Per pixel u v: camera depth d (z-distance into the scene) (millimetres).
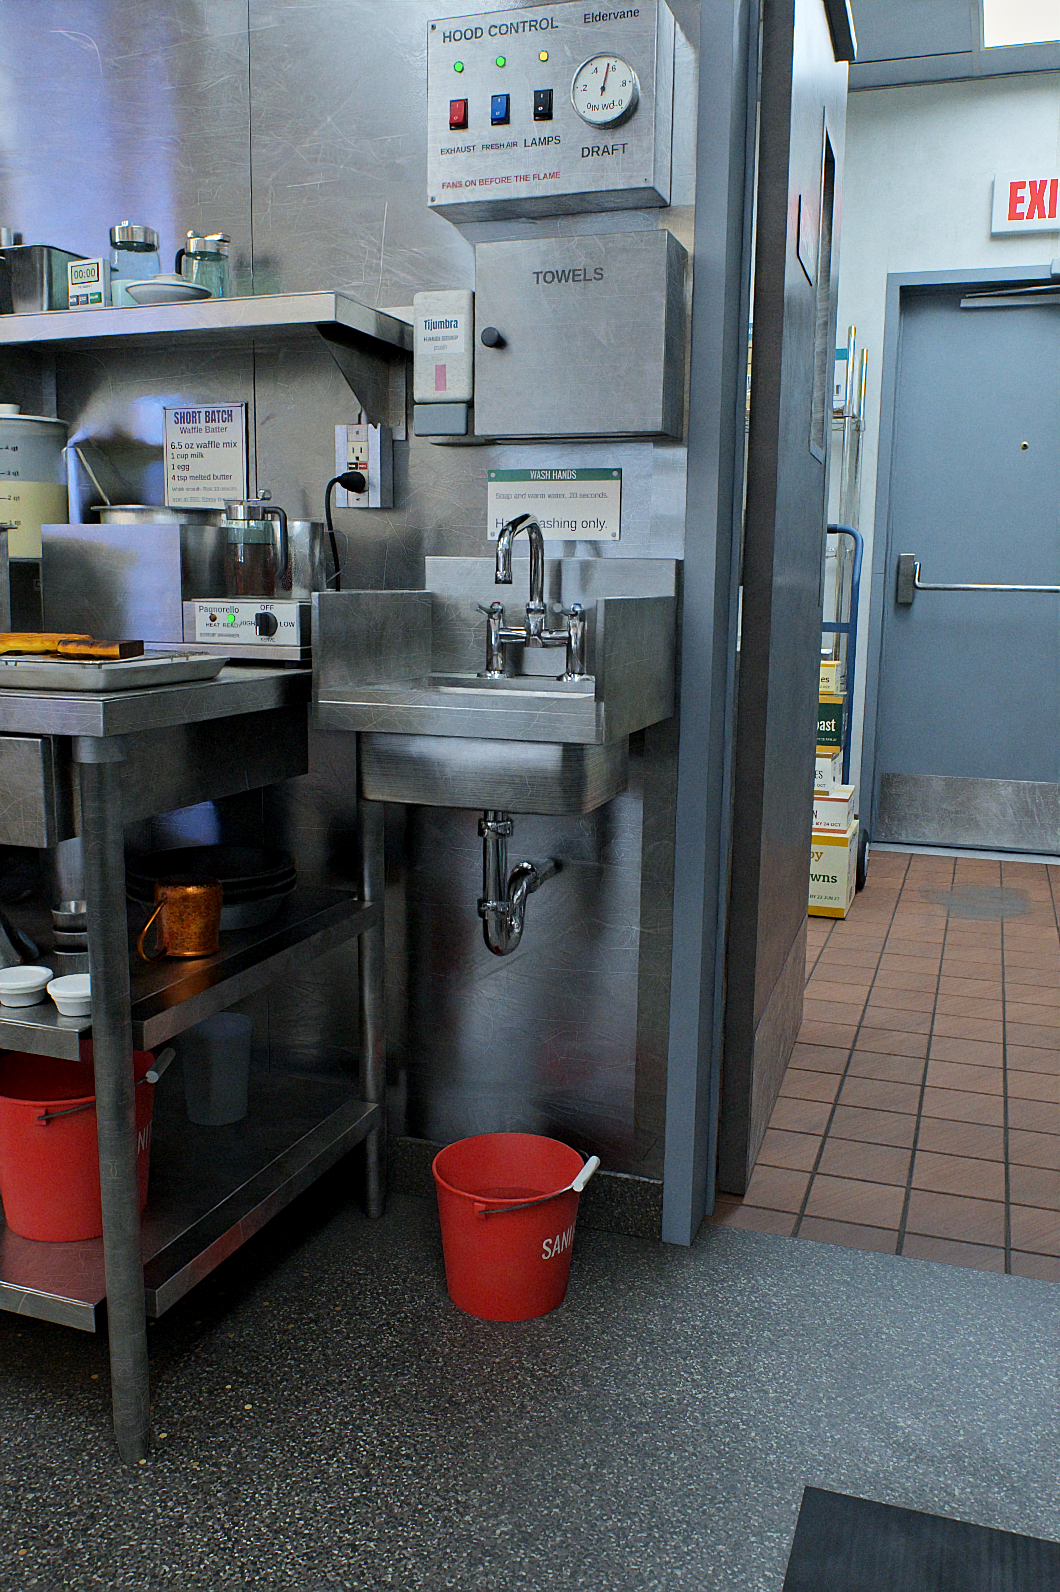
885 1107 2487
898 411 4721
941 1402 1585
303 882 2086
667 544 1801
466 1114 2053
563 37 1653
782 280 1862
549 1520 1377
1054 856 4792
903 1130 2383
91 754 1303
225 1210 1637
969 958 3487
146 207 1991
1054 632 4677
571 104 1663
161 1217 1616
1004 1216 2061
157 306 1718
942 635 4808
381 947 1957
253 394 1980
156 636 1712
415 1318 1755
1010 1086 2598
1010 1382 1626
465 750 1583
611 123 1634
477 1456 1478
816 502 2500
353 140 1863
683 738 1835
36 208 2056
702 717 1821
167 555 1687
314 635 1595
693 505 1779
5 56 2032
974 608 4756
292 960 1694
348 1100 1989
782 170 1838
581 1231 1998
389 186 1856
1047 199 4317
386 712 1578
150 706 1332
